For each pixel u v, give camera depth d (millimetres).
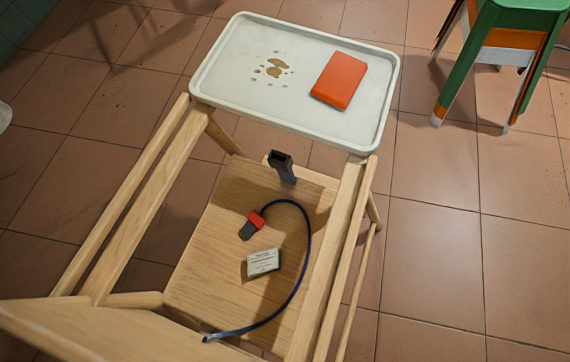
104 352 311
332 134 578
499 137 1439
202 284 635
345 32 1744
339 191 542
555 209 1283
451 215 1268
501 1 965
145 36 1718
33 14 1719
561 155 1398
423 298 1126
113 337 362
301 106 607
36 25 1740
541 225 1252
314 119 593
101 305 469
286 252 665
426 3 1861
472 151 1404
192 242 673
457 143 1422
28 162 1362
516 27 1017
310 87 629
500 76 1606
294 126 571
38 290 1129
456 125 1467
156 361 344
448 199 1299
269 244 673
